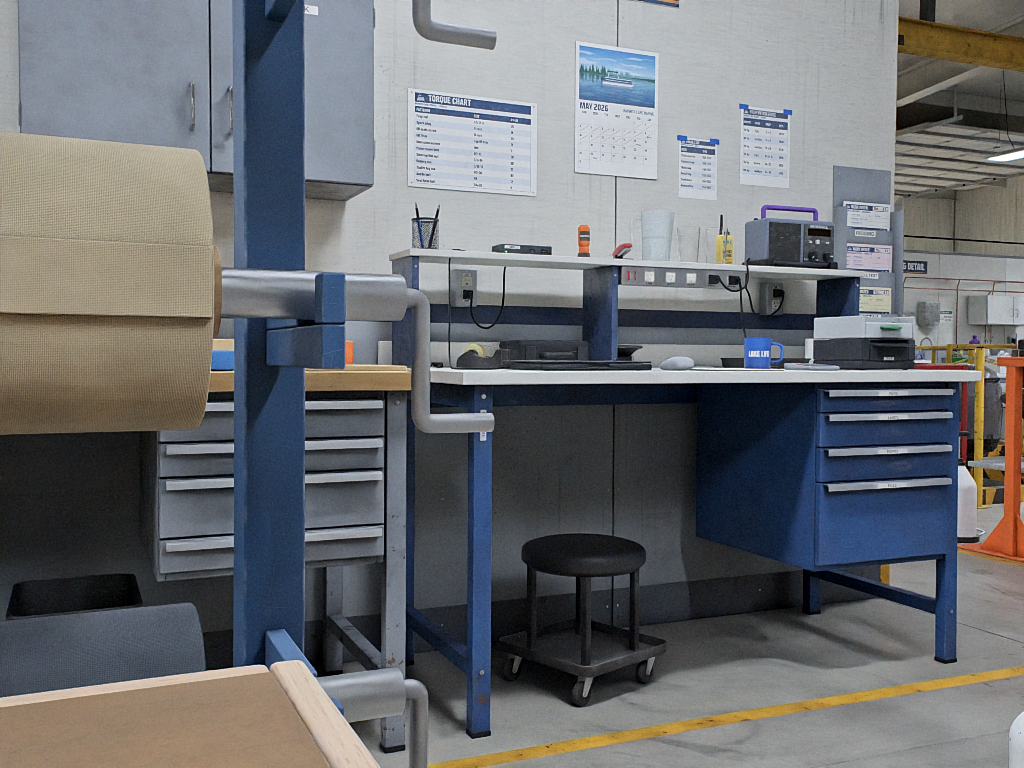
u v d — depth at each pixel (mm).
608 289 3062
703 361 3451
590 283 3169
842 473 2844
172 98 2472
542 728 2481
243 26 795
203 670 594
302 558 823
